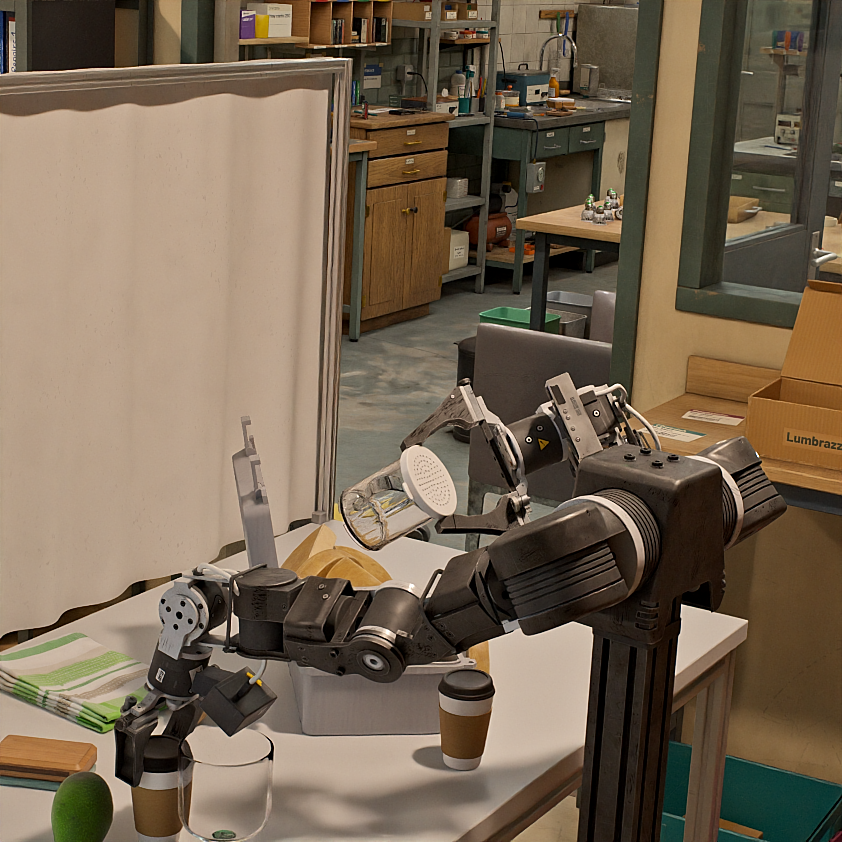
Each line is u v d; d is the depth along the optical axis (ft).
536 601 5.277
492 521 6.236
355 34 27.045
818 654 11.343
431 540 17.700
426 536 17.348
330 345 9.745
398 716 7.348
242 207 9.068
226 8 12.859
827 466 9.887
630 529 5.447
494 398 15.984
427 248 27.387
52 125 7.798
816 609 11.293
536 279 20.394
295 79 9.187
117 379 8.433
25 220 7.798
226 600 6.163
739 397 11.222
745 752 11.728
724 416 10.854
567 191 32.297
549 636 8.501
